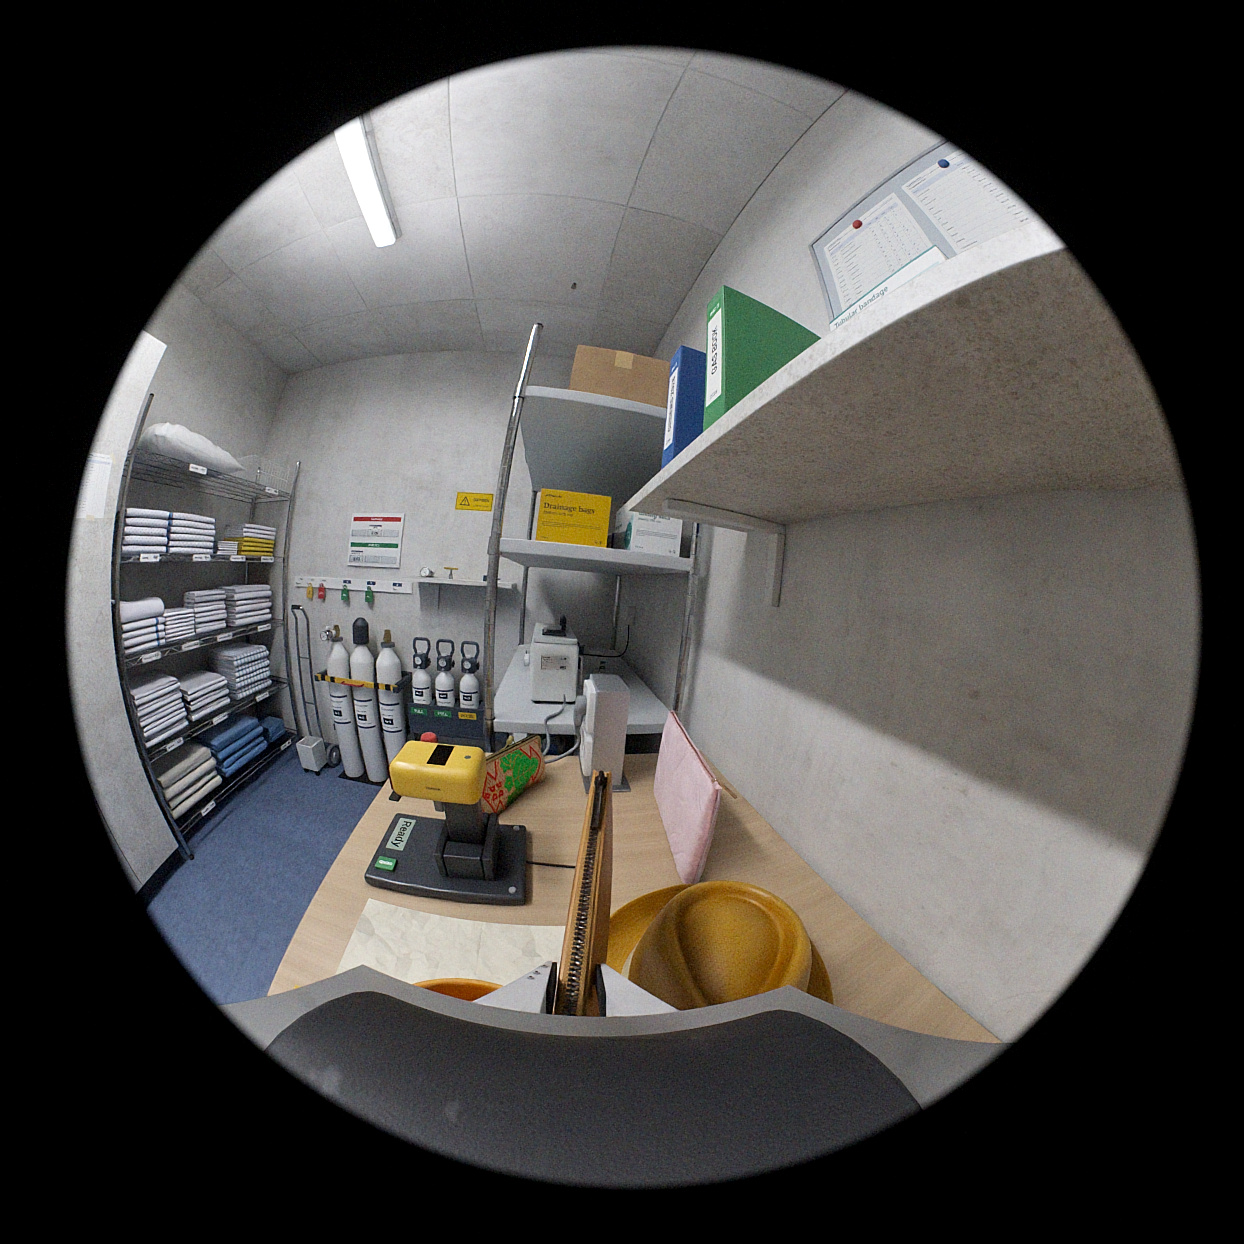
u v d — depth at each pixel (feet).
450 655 4.854
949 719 0.740
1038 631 0.454
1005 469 0.433
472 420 4.785
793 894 0.997
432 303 3.002
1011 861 0.340
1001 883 0.333
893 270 0.613
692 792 1.196
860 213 0.551
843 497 1.072
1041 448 0.275
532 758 1.708
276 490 3.260
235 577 3.323
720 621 2.411
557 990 0.217
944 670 0.790
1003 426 0.311
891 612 1.040
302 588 4.225
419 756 0.939
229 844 1.394
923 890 0.604
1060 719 0.340
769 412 0.634
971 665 0.687
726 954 0.528
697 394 1.610
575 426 2.582
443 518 4.914
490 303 3.315
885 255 0.600
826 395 0.506
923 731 0.834
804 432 0.685
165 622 1.220
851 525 1.247
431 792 0.884
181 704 1.389
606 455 3.252
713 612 2.528
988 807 0.504
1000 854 0.391
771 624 1.817
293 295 1.417
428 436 4.608
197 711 1.725
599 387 2.344
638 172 1.211
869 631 1.144
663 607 3.663
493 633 2.224
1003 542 0.570
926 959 0.418
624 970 0.642
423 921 0.686
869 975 0.485
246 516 3.389
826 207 0.732
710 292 2.534
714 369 1.134
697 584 2.844
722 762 2.176
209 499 2.225
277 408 3.320
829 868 1.076
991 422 0.326
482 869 0.927
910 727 0.893
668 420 1.705
